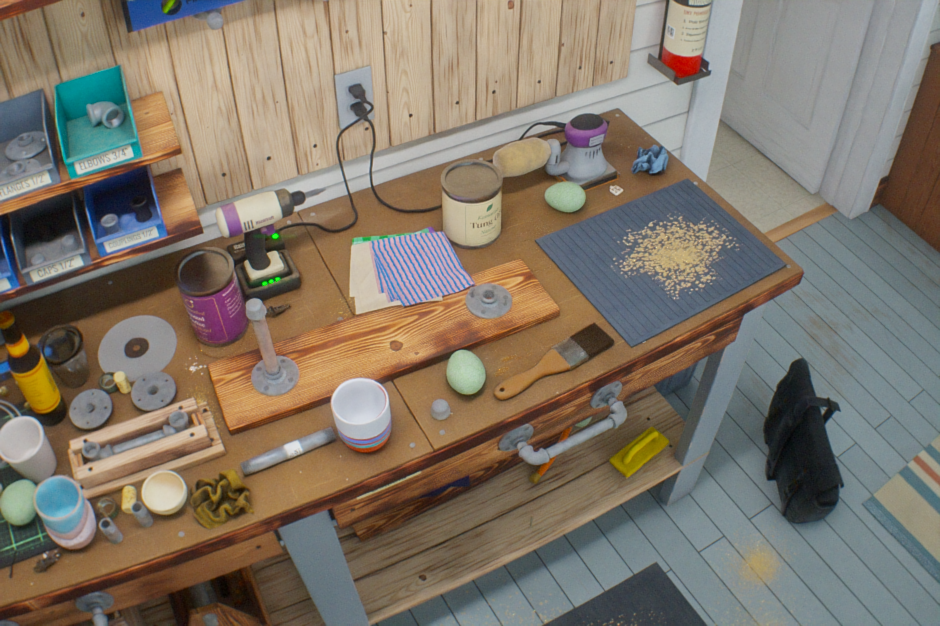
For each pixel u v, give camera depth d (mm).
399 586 1587
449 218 1452
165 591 1045
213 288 1187
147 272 1390
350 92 1416
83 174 1045
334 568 1289
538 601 1776
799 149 3020
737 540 1907
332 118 1448
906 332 2477
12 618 898
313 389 1192
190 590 1492
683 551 1886
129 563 942
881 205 3003
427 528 1707
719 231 1532
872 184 2861
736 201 2993
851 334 2474
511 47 1573
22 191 1003
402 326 1302
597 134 1568
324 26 1329
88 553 942
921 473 2035
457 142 1671
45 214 1203
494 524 1723
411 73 1484
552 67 1661
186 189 1280
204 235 1461
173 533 990
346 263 1437
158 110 1180
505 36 1549
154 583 1019
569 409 1317
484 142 1711
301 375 1212
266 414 1148
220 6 1145
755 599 1768
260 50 1289
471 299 1349
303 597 1545
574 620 1731
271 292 1350
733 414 2232
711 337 1447
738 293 1409
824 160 2918
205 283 1199
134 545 965
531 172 1661
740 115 3281
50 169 1013
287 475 1088
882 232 2875
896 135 2781
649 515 1973
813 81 2852
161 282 1373
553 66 1660
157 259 1418
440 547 1670
